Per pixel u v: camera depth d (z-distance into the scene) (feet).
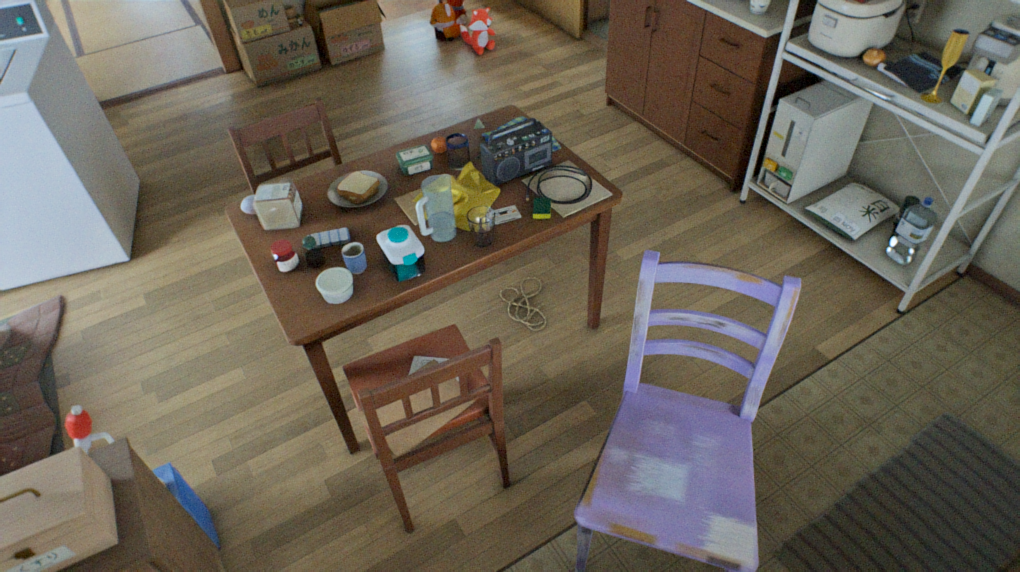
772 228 10.322
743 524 5.460
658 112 11.711
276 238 7.116
